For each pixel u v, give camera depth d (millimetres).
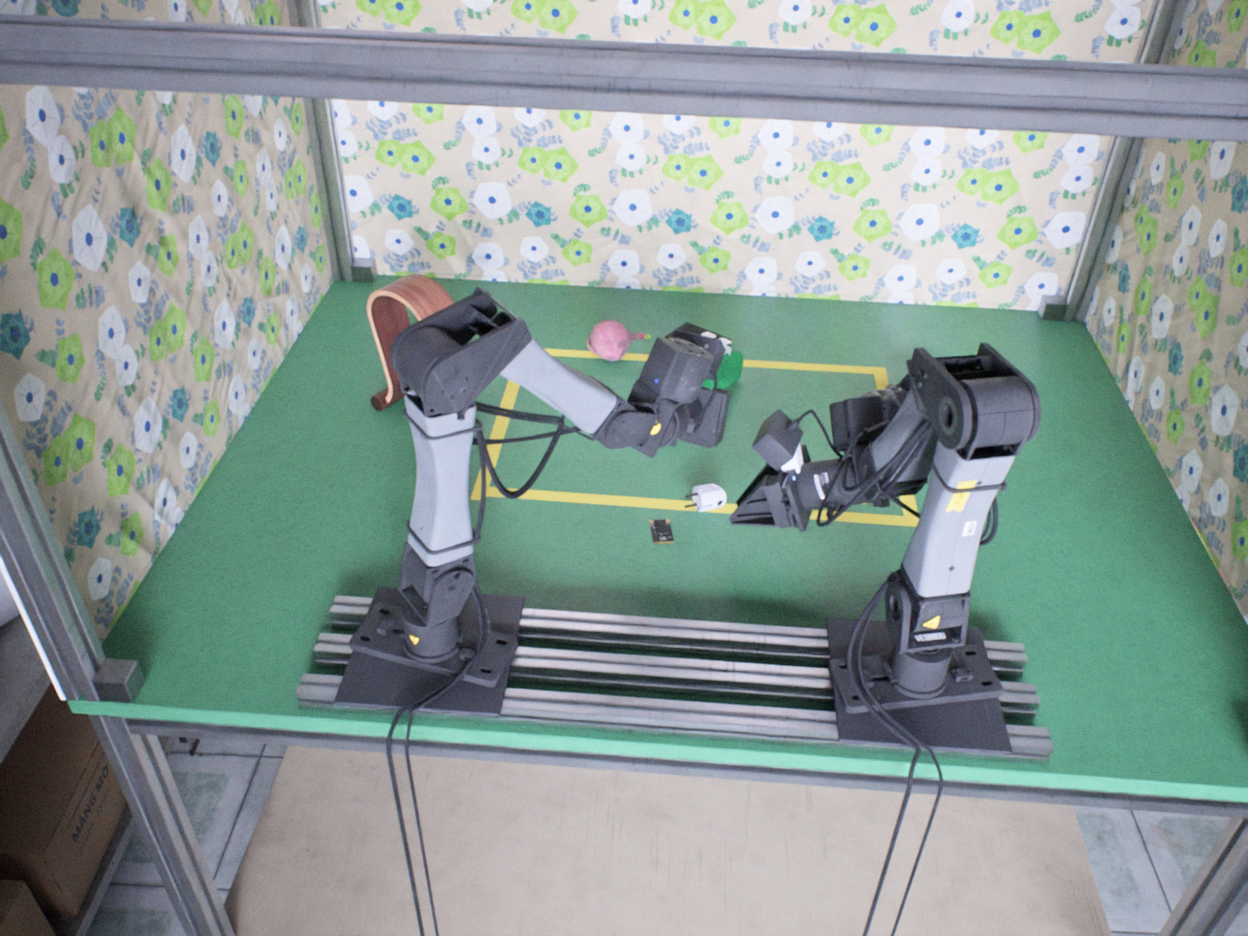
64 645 1172
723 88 758
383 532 1479
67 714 1900
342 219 1985
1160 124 741
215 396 1577
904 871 1772
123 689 1214
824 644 1286
